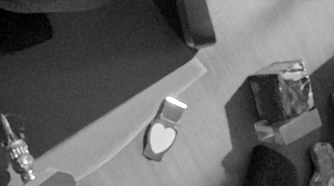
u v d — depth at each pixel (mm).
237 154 647
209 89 638
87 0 501
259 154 645
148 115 613
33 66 575
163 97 619
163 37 622
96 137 594
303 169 676
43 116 577
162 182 617
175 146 623
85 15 594
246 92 653
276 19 670
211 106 639
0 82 563
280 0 673
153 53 617
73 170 585
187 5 463
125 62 607
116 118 602
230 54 648
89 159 591
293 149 672
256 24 661
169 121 616
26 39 558
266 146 648
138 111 610
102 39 599
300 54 679
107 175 597
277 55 669
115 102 602
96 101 595
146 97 613
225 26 647
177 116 617
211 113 638
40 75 577
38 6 463
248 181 639
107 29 601
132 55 610
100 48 599
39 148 574
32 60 575
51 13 582
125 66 607
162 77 620
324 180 669
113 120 600
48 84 579
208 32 466
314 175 672
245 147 651
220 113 642
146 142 612
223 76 645
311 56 685
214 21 643
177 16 629
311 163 680
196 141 631
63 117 583
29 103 572
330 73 693
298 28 680
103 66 599
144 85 613
